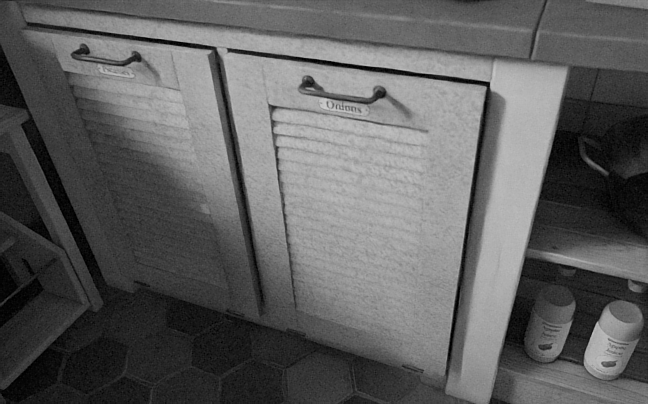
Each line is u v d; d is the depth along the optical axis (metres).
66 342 1.384
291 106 0.885
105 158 1.169
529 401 1.167
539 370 1.114
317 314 1.203
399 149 0.858
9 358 1.273
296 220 1.052
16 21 1.043
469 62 0.747
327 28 0.763
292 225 1.072
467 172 0.828
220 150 1.009
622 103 1.156
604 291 1.281
